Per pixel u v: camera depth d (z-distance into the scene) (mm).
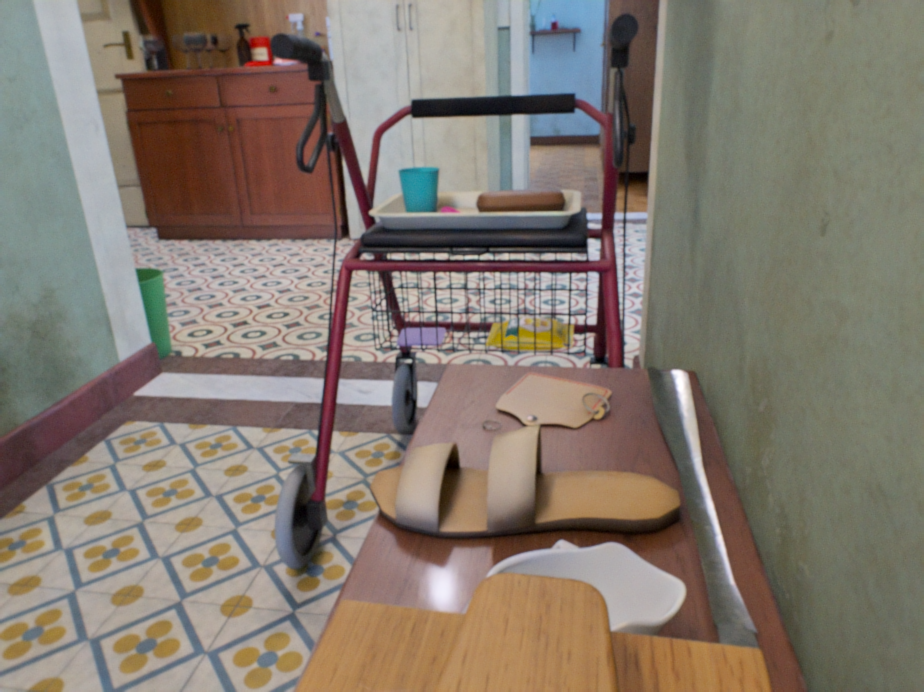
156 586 1201
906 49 336
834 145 429
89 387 1780
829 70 442
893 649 333
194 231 3842
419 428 705
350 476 1506
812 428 456
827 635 420
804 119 489
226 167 3641
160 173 3724
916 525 314
